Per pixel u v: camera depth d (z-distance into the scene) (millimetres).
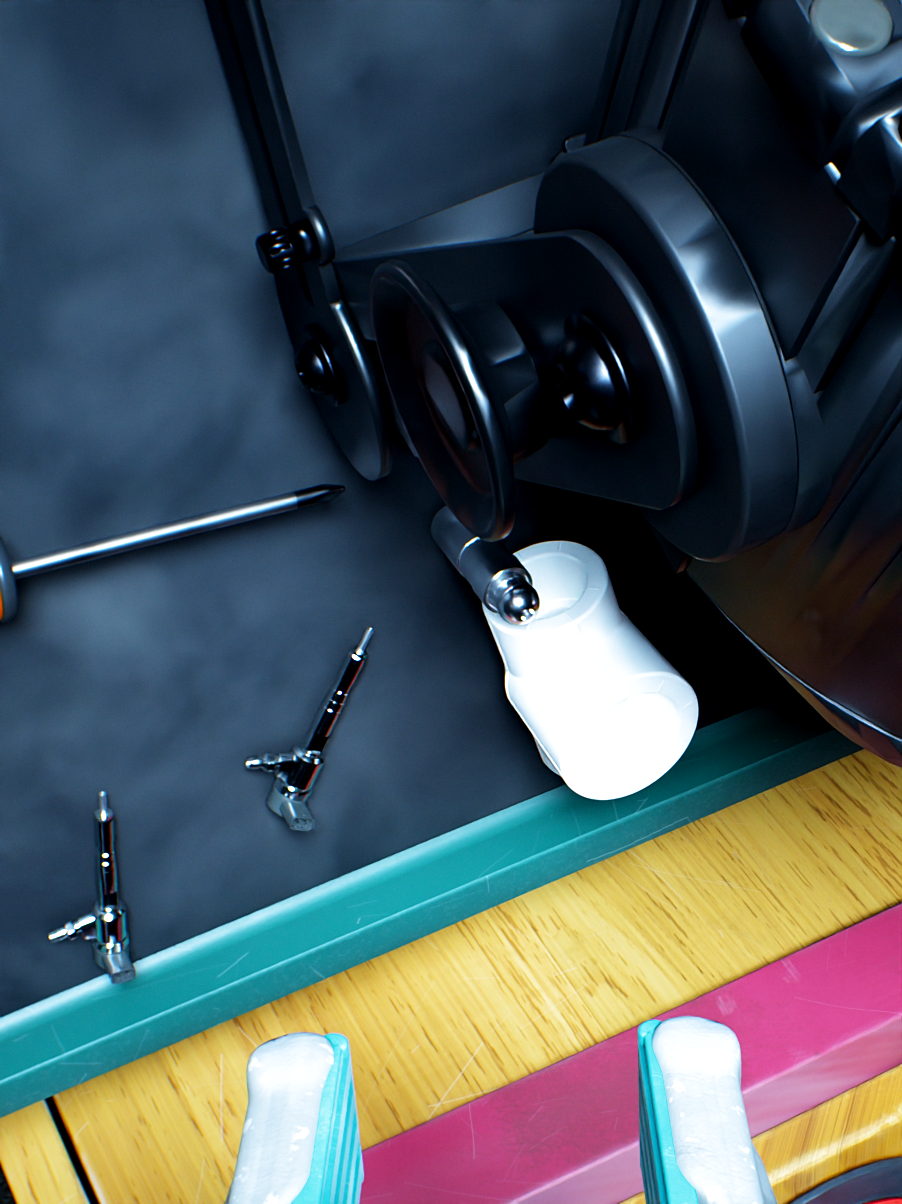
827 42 189
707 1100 255
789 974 553
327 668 450
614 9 381
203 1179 515
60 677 411
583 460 270
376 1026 552
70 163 342
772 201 213
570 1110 520
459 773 493
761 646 292
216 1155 521
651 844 600
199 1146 523
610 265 233
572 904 583
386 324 280
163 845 456
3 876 436
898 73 190
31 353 362
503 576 422
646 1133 262
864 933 563
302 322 373
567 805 517
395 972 565
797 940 574
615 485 263
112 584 404
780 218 213
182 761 444
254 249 374
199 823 458
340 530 427
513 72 379
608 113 263
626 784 460
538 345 266
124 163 348
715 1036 266
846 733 308
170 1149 522
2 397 364
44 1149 524
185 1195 512
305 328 366
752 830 604
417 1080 539
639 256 231
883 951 558
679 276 224
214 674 433
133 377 377
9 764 418
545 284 253
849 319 215
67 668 411
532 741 500
